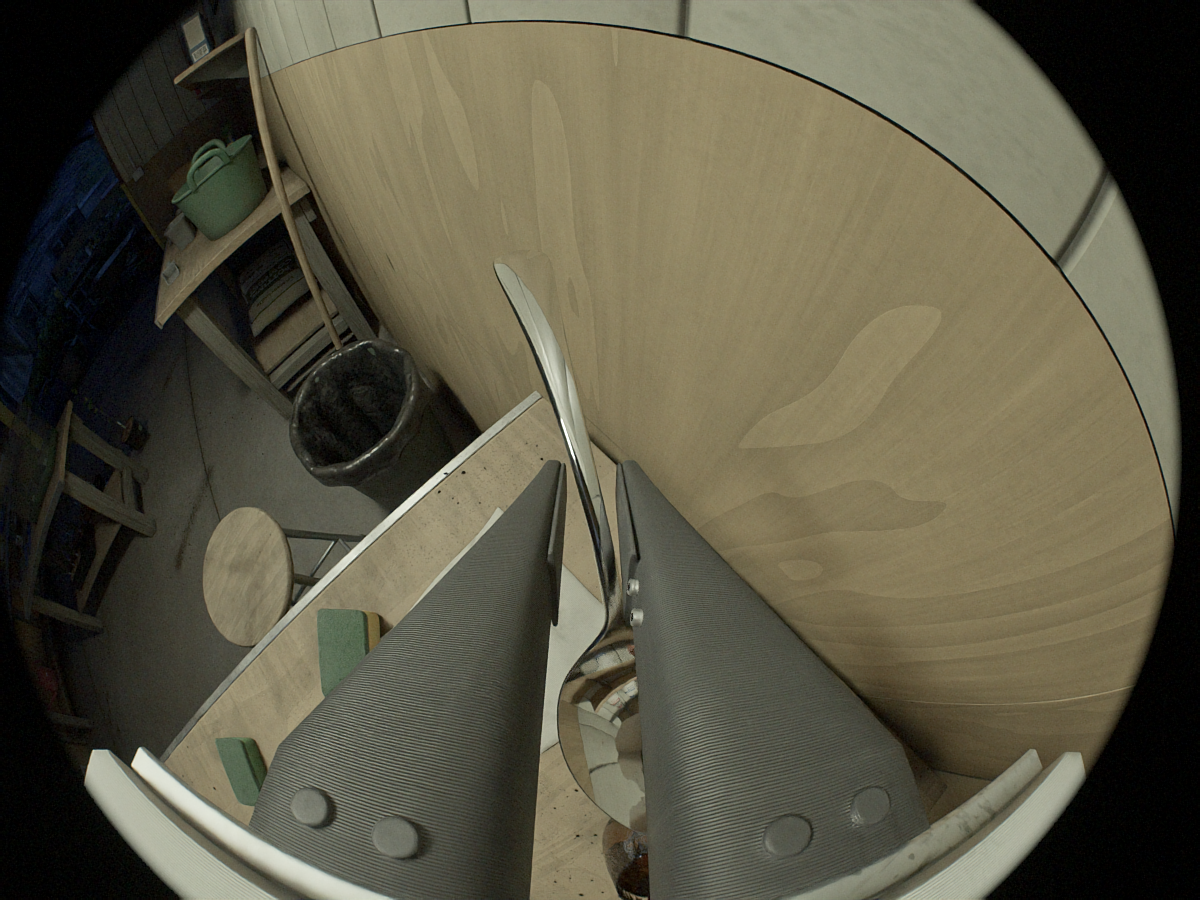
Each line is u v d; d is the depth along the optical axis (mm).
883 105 65
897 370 132
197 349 1711
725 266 172
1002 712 145
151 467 1409
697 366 244
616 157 167
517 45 137
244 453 1409
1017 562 112
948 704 210
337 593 369
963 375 105
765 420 226
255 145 1258
